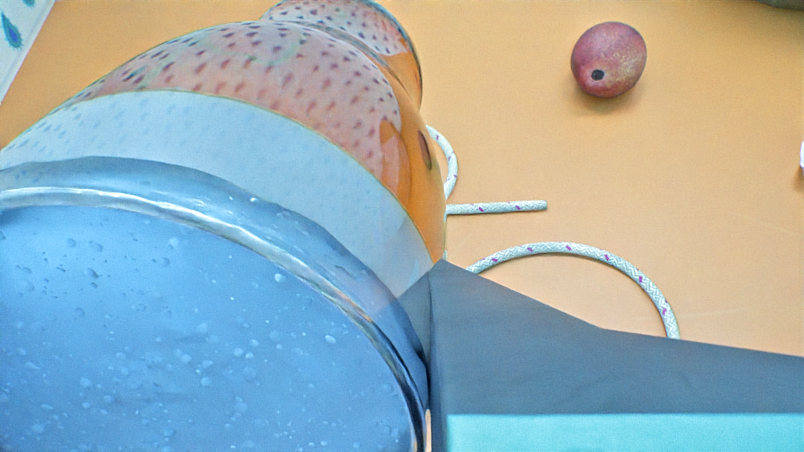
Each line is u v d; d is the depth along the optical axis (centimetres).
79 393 8.8
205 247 7.3
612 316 43.3
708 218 47.7
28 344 8.3
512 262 46.9
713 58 59.0
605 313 43.5
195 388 8.6
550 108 56.9
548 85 58.8
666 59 59.5
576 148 53.5
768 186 49.0
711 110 54.7
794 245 45.5
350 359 8.2
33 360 8.5
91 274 7.5
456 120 57.1
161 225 7.0
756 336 41.4
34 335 8.2
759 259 45.0
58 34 72.5
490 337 5.7
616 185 50.5
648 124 54.4
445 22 66.6
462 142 55.2
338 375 8.3
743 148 51.7
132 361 8.4
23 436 9.4
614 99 56.8
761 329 41.7
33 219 7.2
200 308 7.8
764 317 42.2
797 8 60.9
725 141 52.3
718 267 44.9
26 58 70.0
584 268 46.0
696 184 49.8
